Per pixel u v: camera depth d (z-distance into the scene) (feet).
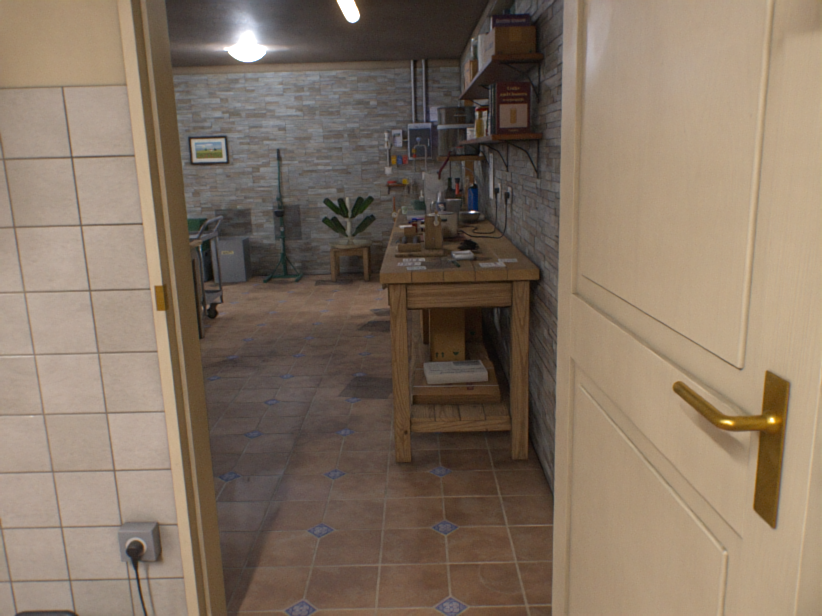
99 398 5.370
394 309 9.461
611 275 3.961
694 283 2.908
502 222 13.519
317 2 14.553
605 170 3.996
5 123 4.911
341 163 24.890
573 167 4.594
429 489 9.151
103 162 4.969
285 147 24.771
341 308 20.025
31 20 4.769
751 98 2.412
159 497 5.557
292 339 16.804
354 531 8.185
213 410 12.231
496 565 7.435
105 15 4.760
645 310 3.465
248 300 21.503
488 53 9.489
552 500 8.775
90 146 4.944
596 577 4.481
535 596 6.902
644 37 3.346
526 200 10.474
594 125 4.167
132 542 5.444
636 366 3.577
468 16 16.544
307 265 25.733
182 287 5.573
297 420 11.662
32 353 5.291
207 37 18.411
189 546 5.625
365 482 9.396
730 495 2.638
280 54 21.880
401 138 24.501
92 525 5.615
